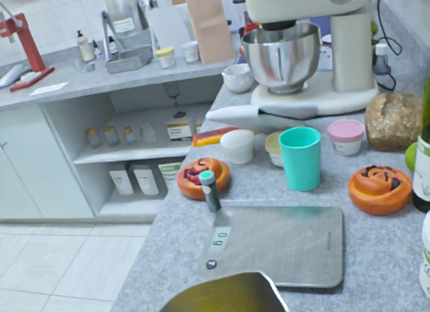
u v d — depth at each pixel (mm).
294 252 555
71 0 1957
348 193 660
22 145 1908
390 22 1396
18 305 1839
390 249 538
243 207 666
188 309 365
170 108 2215
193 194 727
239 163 814
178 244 652
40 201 2169
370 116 745
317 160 660
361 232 579
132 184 2320
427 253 416
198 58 1490
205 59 1418
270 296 352
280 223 612
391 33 1330
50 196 2118
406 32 1138
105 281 1860
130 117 2245
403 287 480
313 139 683
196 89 2142
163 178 2296
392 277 498
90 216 2147
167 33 1530
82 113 2024
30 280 1980
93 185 2111
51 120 1783
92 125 2113
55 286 1903
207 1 1309
